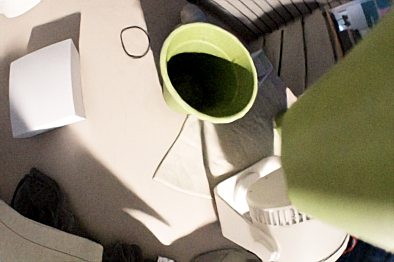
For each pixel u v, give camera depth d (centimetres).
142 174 22.6
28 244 6.0
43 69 11.5
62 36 15.8
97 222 18.8
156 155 23.6
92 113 19.3
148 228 22.6
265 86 34.6
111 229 19.8
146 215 22.6
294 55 77.7
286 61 83.4
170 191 24.5
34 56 10.5
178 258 24.8
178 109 20.5
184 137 25.4
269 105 35.1
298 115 5.4
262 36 128.4
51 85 12.2
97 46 19.0
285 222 13.3
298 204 5.3
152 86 23.3
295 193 5.2
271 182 21.7
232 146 29.8
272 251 12.9
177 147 24.9
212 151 27.8
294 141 5.3
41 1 11.7
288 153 5.6
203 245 27.3
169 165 24.2
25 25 11.2
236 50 17.3
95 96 19.5
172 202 24.6
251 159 32.2
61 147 17.0
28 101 10.7
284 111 34.0
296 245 11.8
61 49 12.4
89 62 18.7
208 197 27.4
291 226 12.6
